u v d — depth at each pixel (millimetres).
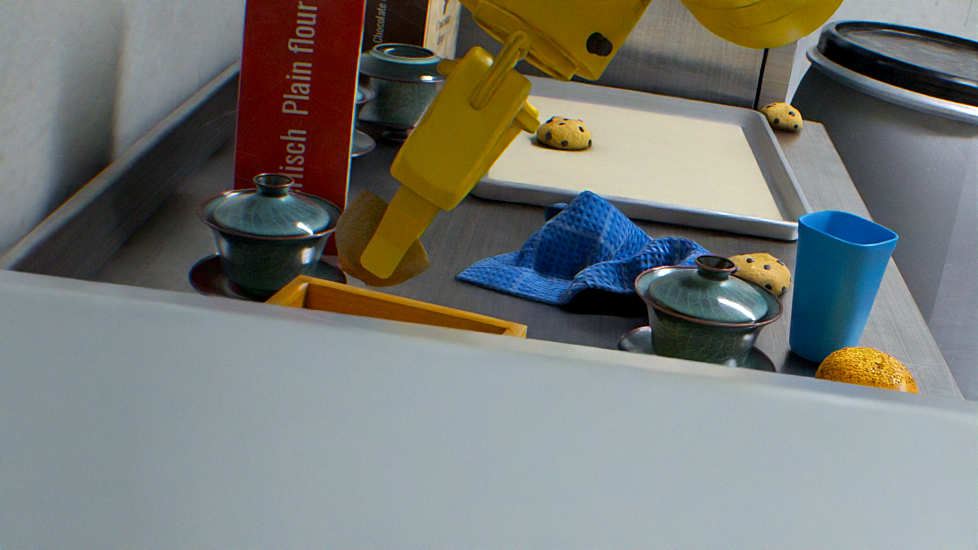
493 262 1025
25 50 783
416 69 1217
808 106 1975
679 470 109
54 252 780
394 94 1228
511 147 1307
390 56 1216
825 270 945
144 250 922
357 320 135
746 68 1688
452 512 97
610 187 1251
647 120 1506
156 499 89
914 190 1884
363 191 681
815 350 974
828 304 954
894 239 956
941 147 1867
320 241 858
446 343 129
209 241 960
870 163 1894
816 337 969
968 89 1846
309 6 891
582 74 714
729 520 104
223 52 1279
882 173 1890
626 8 678
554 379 120
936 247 1910
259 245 828
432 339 130
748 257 1091
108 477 90
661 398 121
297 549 88
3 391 97
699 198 1276
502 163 1254
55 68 842
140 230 953
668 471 109
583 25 663
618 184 1265
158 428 98
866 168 1898
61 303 115
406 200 641
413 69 1215
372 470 99
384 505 95
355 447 102
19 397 97
